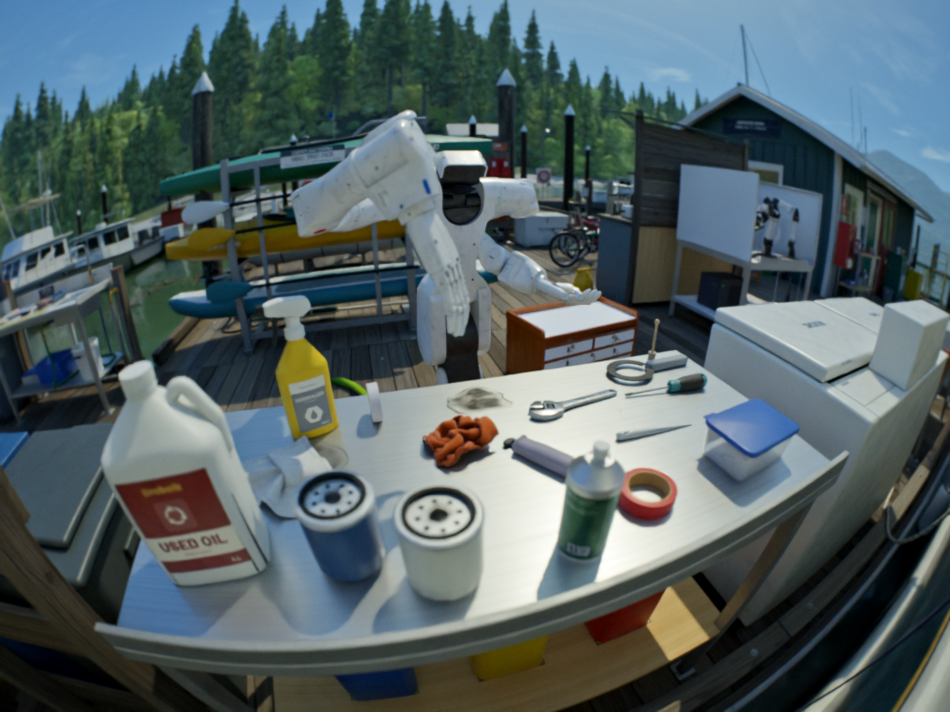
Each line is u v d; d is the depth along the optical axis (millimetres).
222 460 378
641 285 4003
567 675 764
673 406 804
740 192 2715
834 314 1120
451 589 402
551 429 745
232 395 2555
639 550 485
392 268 3203
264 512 535
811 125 4197
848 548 1212
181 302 3018
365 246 5010
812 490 520
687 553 427
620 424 754
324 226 744
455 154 1026
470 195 1123
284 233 2919
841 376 1494
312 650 316
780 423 605
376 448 693
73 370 2212
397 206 499
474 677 770
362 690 654
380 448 693
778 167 5437
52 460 537
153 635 270
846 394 718
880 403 661
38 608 220
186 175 2552
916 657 237
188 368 2927
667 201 3659
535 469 646
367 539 420
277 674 326
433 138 3086
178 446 336
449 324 553
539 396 852
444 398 846
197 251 2839
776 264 2895
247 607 382
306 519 388
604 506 433
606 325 2599
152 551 350
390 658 353
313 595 417
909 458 1618
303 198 700
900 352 704
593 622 845
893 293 5425
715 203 3021
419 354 3146
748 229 2728
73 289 2192
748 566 979
